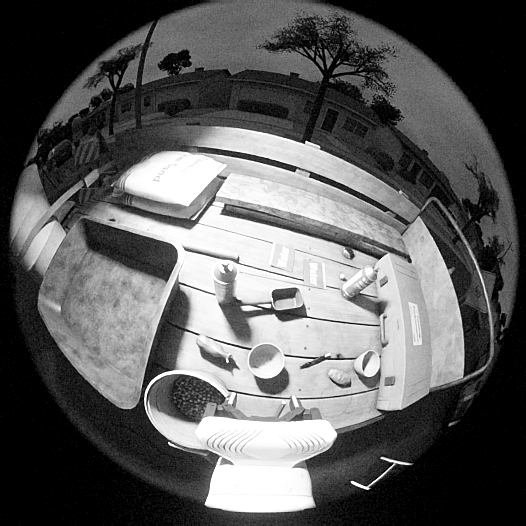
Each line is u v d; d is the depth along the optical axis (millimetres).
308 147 691
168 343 386
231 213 769
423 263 688
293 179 857
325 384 393
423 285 651
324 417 314
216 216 737
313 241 770
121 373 262
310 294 593
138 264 501
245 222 750
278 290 540
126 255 496
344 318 555
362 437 501
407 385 269
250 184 753
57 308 222
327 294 607
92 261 434
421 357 337
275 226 775
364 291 651
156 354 349
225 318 481
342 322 555
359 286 524
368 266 500
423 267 682
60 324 186
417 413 488
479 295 797
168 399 243
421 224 741
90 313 323
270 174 859
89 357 205
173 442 121
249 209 752
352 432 561
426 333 409
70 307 282
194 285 521
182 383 300
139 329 375
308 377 405
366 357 440
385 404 285
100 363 227
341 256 752
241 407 319
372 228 783
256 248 670
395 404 244
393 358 392
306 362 437
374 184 741
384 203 809
